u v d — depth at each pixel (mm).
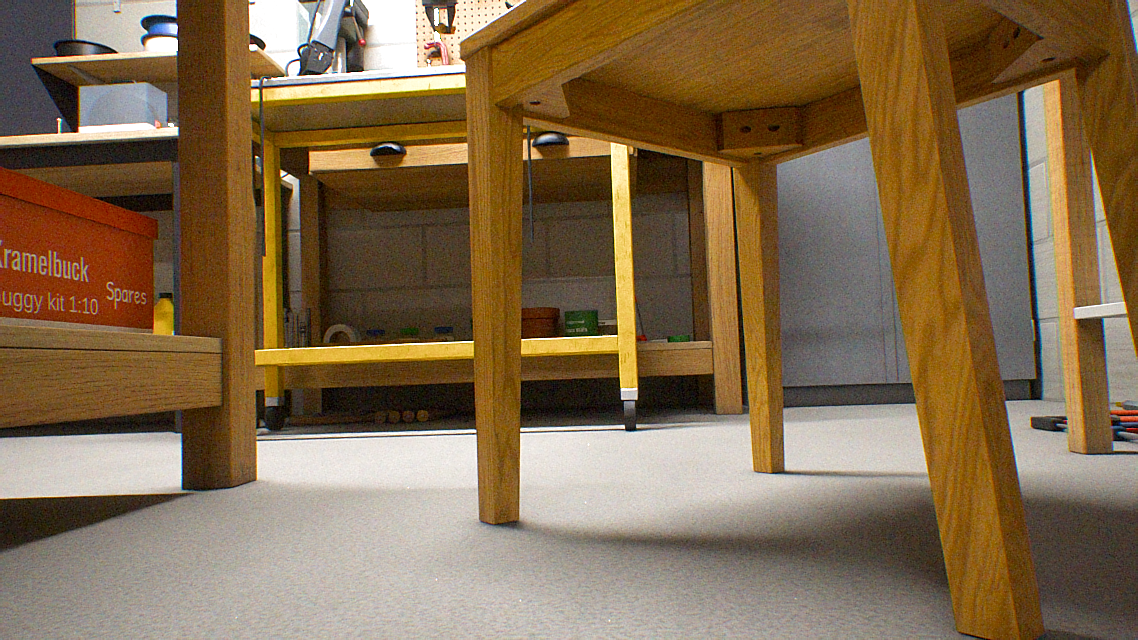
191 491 996
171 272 2819
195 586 537
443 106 1934
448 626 431
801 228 2255
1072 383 1058
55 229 837
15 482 1167
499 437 710
